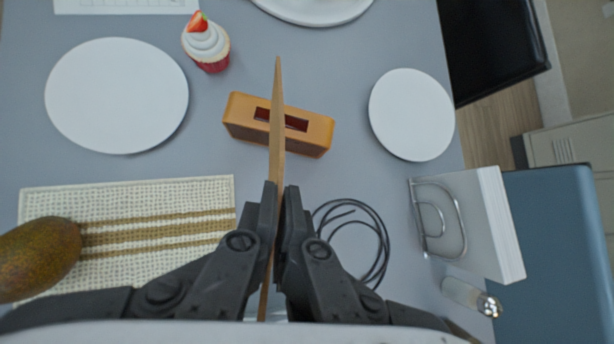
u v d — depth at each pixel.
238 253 0.061
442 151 0.384
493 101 1.442
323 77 0.384
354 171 0.373
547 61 0.387
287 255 0.076
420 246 0.381
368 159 0.382
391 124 0.382
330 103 0.381
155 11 0.337
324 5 0.391
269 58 0.368
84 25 0.315
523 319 0.437
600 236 0.353
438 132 0.399
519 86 1.510
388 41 0.424
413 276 0.371
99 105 0.304
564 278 0.384
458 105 0.545
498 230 0.265
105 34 0.319
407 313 0.066
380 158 0.387
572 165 0.386
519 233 0.446
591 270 0.355
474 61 0.477
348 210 0.362
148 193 0.302
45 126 0.289
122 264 0.285
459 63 0.508
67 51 0.306
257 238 0.068
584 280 0.362
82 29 0.314
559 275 0.390
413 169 0.398
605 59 1.231
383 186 0.381
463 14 0.488
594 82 1.277
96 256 0.281
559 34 1.411
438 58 0.444
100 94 0.306
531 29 0.387
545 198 0.409
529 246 0.430
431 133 0.397
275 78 0.190
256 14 0.373
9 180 0.274
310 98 0.374
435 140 0.394
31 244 0.217
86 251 0.279
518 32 0.402
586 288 0.360
